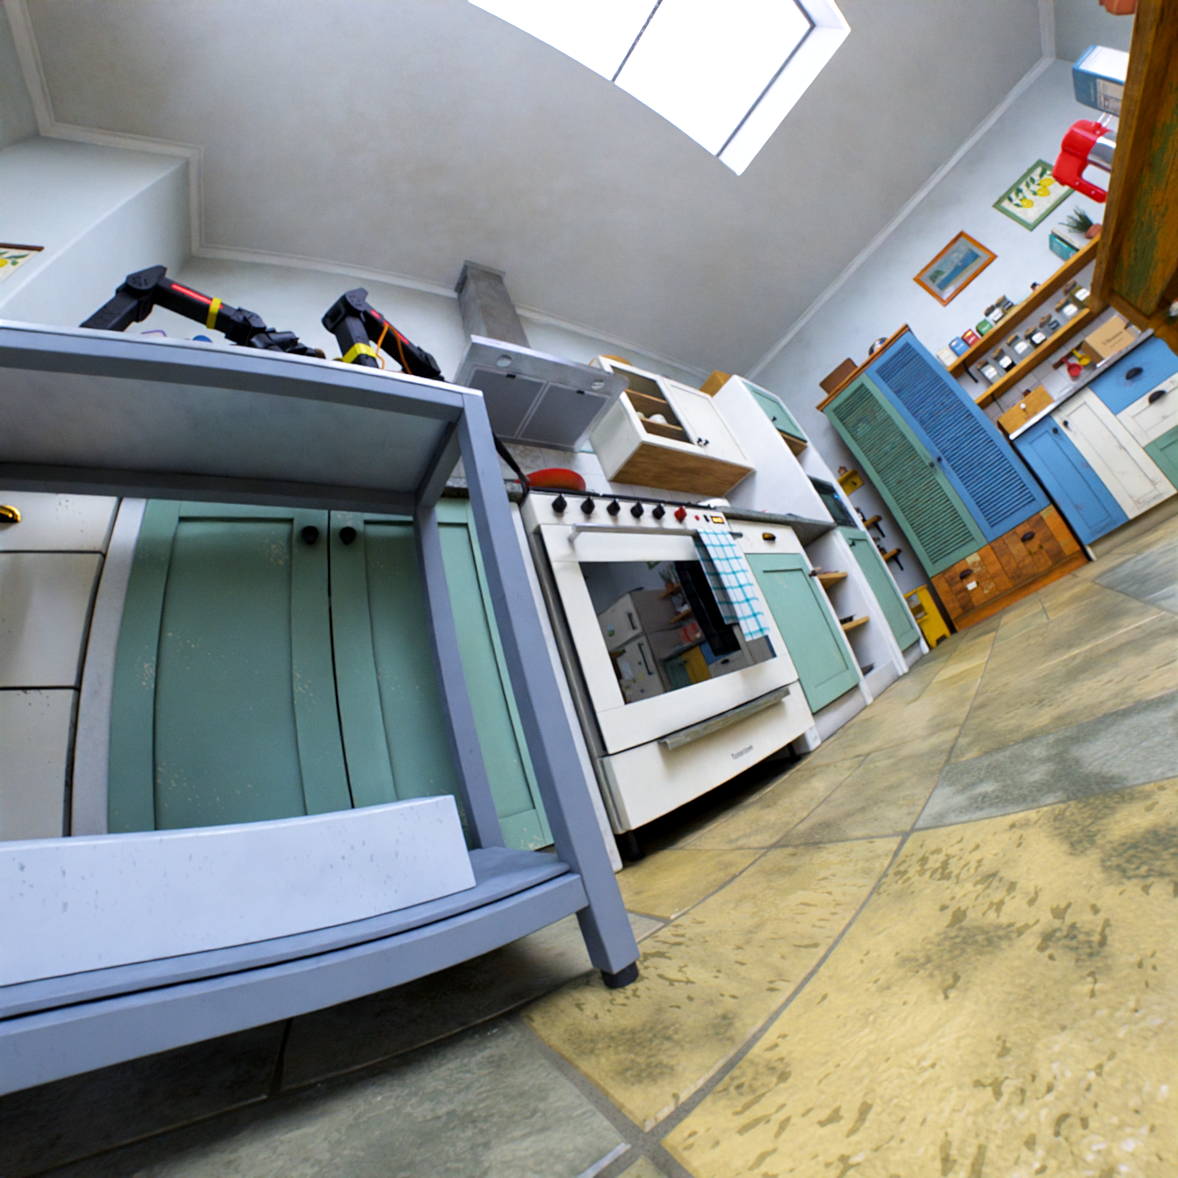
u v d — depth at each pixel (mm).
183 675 509
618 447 2103
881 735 897
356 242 2023
